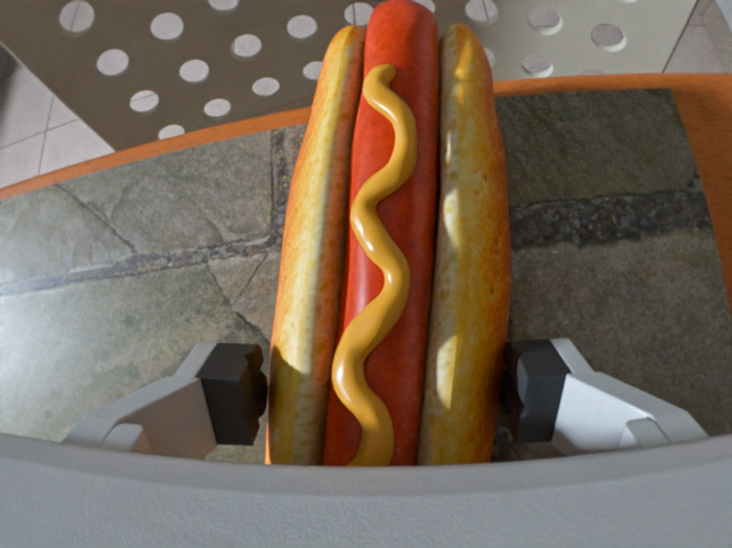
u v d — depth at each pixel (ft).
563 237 0.425
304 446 0.286
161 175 0.513
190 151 0.512
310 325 0.298
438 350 0.288
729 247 0.399
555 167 0.439
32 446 0.165
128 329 0.482
